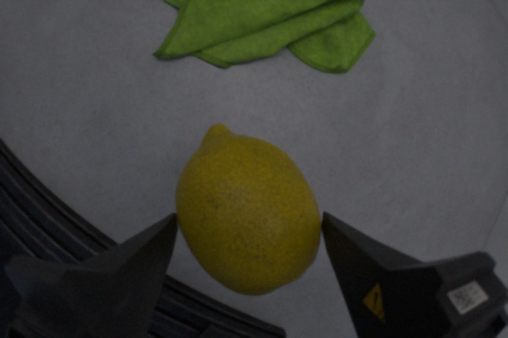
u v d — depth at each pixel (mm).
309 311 277
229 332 218
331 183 260
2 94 190
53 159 214
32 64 195
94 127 218
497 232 312
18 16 178
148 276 88
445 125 277
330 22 216
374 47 250
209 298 250
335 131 254
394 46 253
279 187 103
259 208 97
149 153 230
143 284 83
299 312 275
